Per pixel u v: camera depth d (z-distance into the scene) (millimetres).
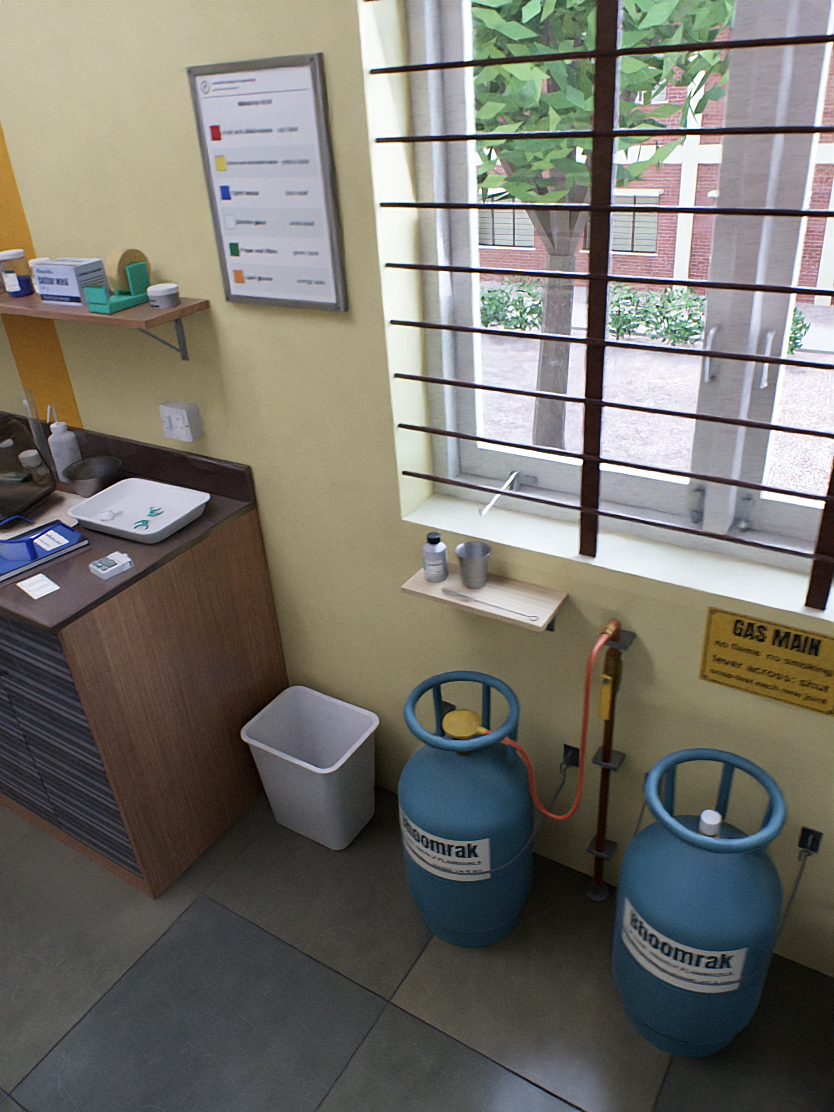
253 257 1801
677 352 1433
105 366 2274
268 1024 1871
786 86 1314
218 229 1812
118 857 2179
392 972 1964
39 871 2290
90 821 2168
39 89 1932
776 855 1800
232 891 2194
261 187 1705
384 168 1597
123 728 1958
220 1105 1723
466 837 1778
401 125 1613
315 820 2251
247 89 1615
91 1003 1940
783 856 1791
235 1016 1892
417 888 1955
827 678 1539
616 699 1842
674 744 1812
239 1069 1786
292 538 2182
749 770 1582
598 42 1285
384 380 1782
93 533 2081
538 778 2097
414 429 1820
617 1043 1781
